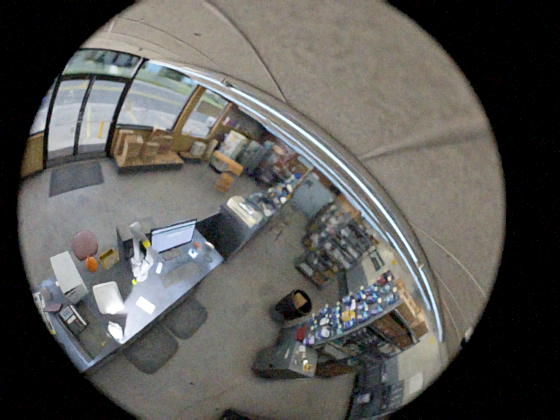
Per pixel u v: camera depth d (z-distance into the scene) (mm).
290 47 241
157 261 1150
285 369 1124
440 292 563
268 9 102
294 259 4642
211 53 528
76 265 482
